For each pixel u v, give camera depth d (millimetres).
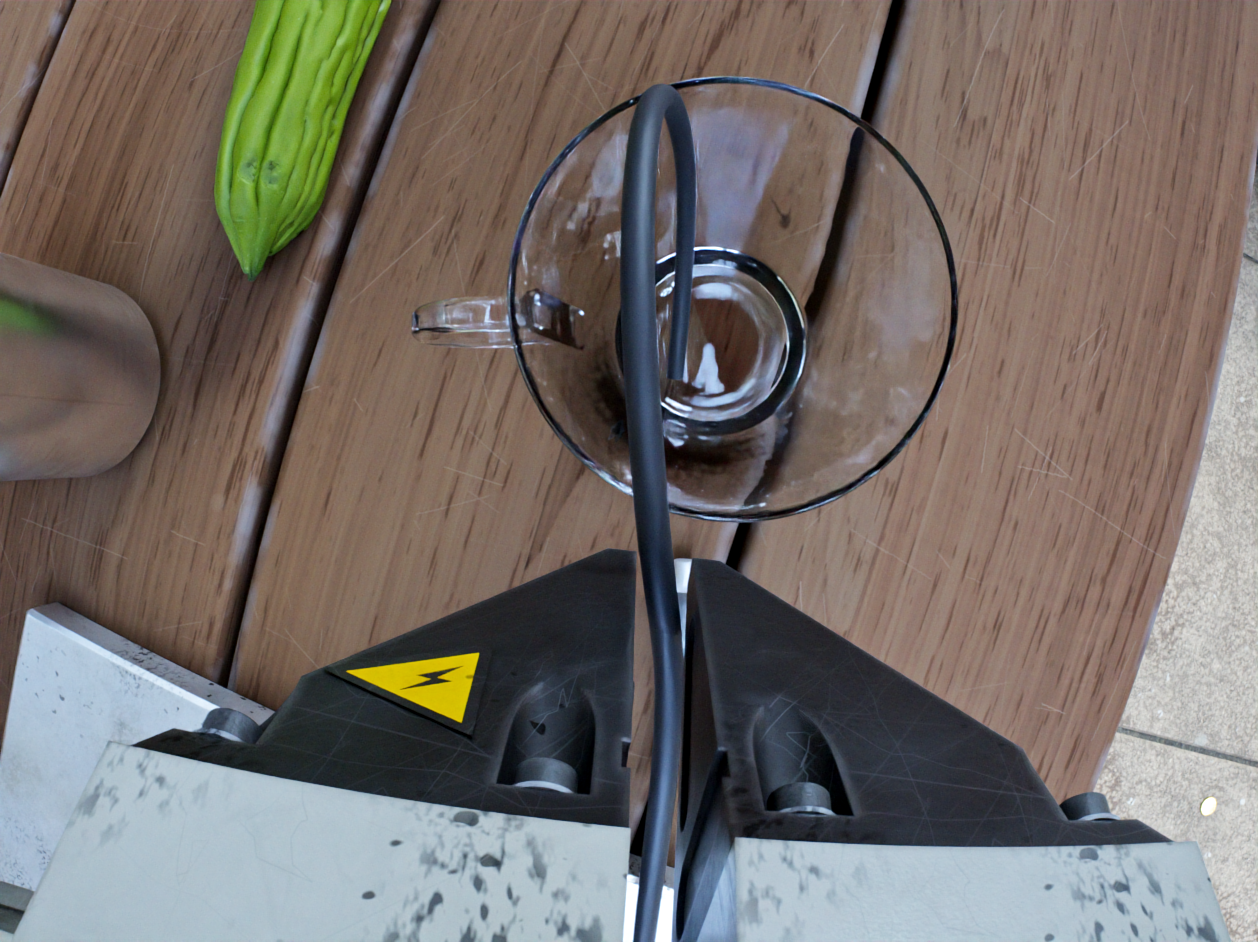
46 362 182
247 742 72
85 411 203
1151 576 245
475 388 245
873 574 245
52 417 189
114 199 243
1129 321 242
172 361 245
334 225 244
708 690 93
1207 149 240
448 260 243
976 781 79
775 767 84
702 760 90
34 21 241
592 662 94
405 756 73
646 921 155
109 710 231
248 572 255
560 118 242
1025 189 241
